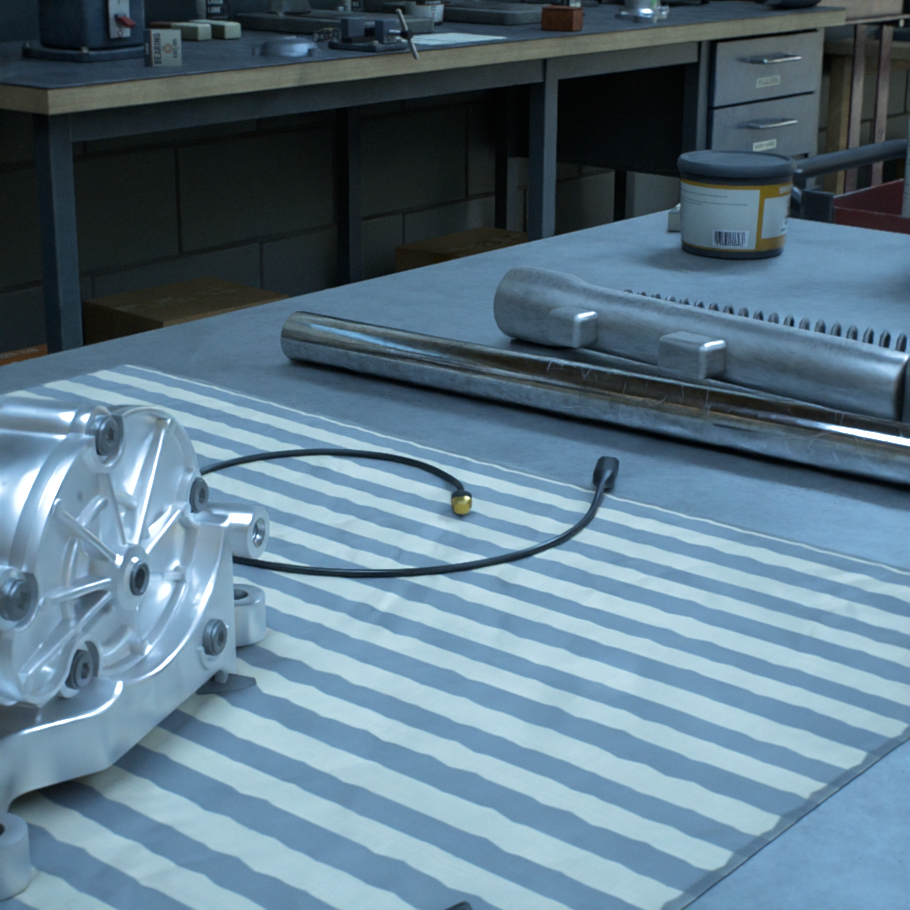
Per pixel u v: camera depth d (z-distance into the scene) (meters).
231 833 0.636
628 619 0.822
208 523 0.731
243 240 3.763
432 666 0.772
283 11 3.475
